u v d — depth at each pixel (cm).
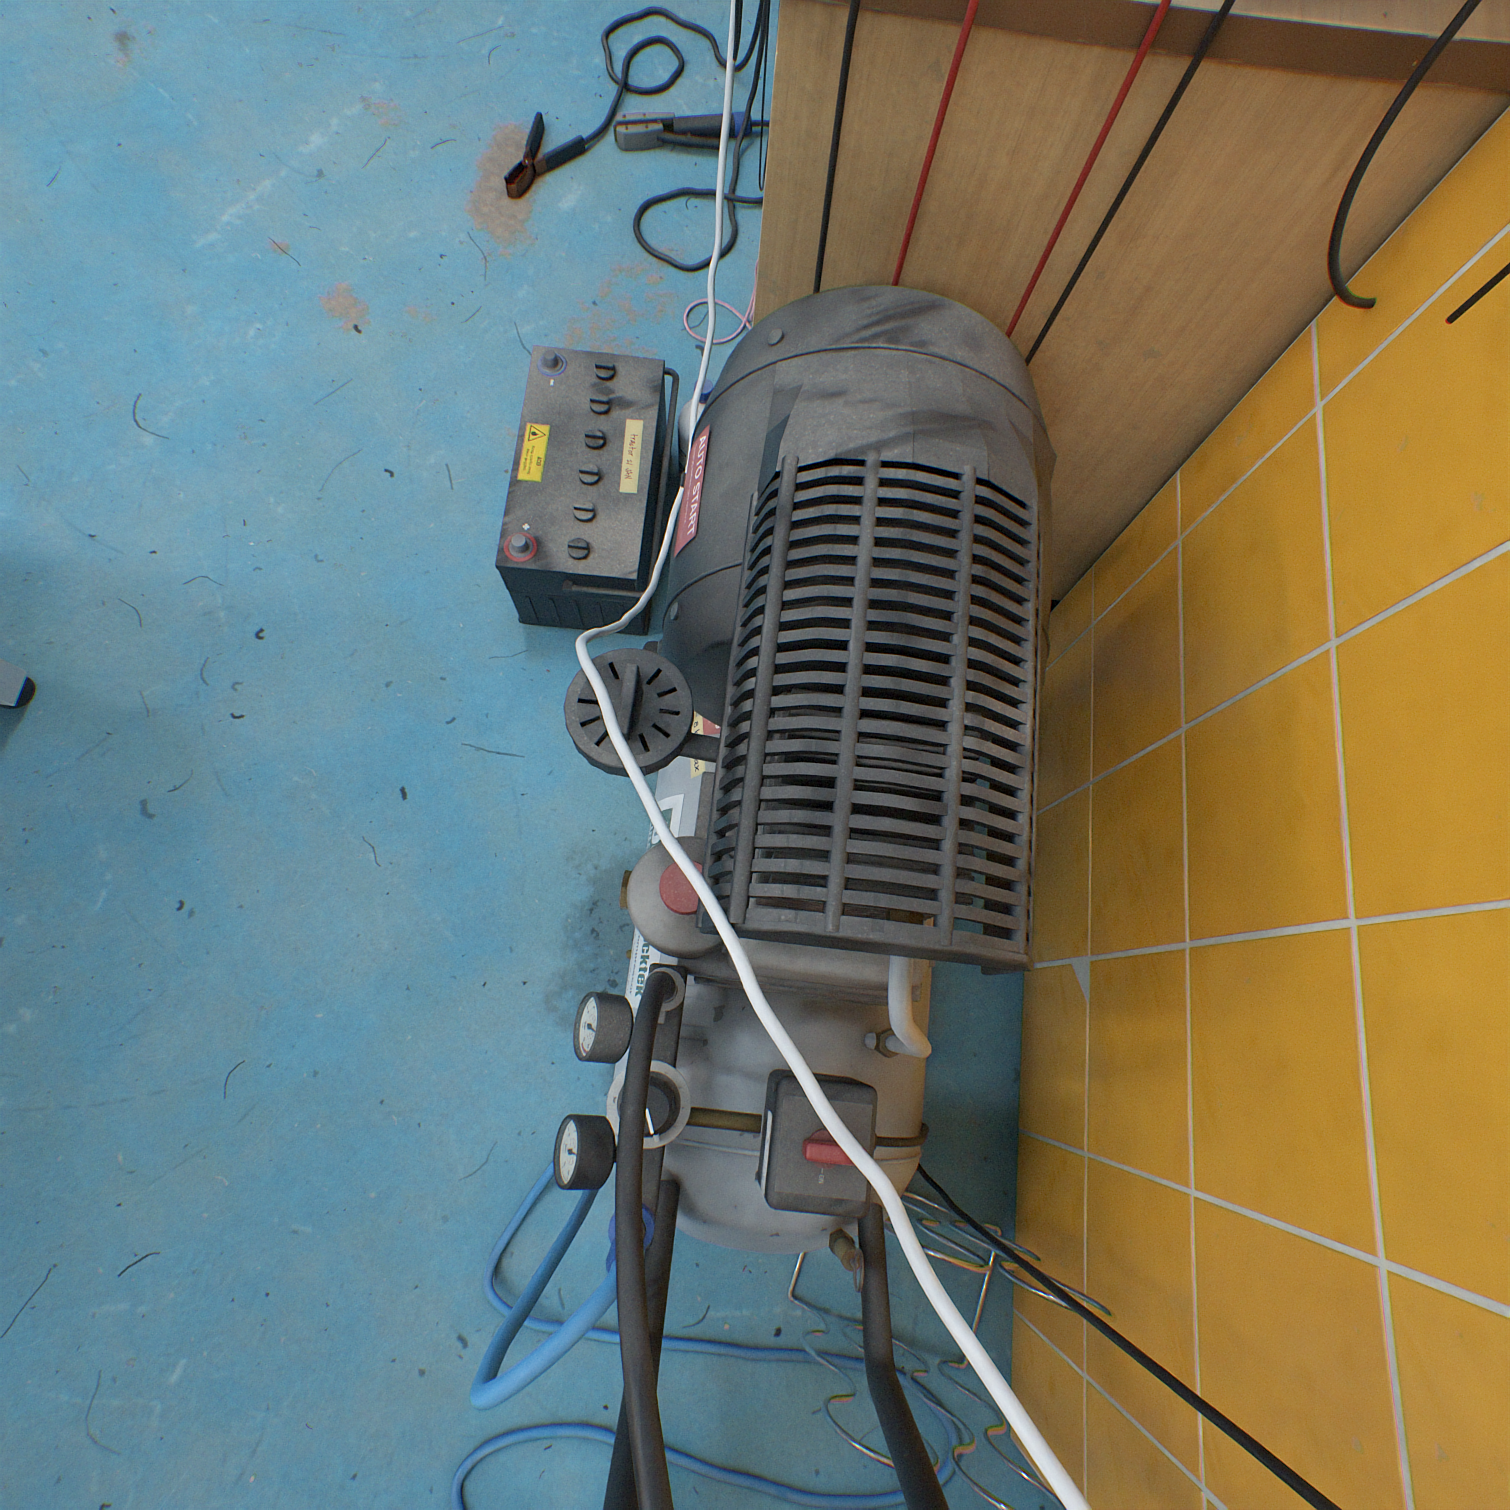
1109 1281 83.8
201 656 119.8
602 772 119.5
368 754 117.9
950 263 70.8
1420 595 56.4
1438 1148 49.9
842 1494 99.8
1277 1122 63.1
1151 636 92.0
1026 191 64.2
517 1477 98.0
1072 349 78.0
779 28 55.8
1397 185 61.4
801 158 63.7
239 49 146.9
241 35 147.6
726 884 44.1
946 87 55.9
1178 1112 75.8
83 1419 97.0
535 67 150.8
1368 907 57.1
